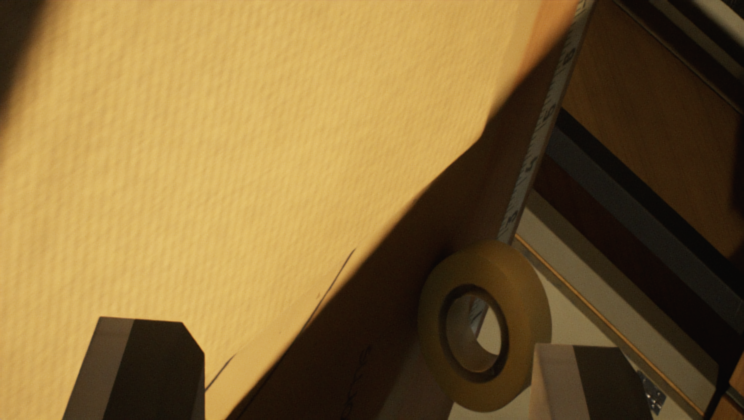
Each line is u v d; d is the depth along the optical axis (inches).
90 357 4.87
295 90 18.47
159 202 17.12
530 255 86.74
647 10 103.14
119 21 14.71
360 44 19.29
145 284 17.80
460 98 22.96
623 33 102.67
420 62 21.09
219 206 18.35
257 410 23.05
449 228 26.01
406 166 22.55
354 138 20.56
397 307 25.85
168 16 15.38
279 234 20.13
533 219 86.21
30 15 13.50
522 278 25.62
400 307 25.97
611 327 85.03
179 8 15.48
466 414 92.92
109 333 5.03
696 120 99.10
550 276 86.16
